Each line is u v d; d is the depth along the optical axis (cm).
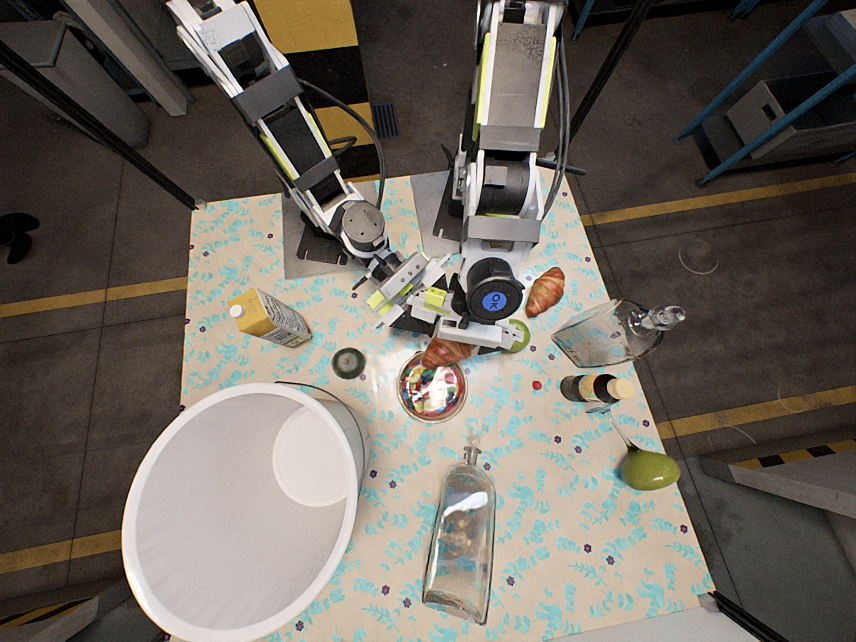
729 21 218.7
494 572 52.1
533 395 60.5
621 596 51.3
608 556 52.9
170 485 35.9
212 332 63.9
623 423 59.1
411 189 74.4
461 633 49.7
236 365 61.9
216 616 30.6
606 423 59.1
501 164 28.7
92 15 141.5
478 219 27.7
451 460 57.1
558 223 71.9
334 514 49.0
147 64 166.7
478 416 59.3
